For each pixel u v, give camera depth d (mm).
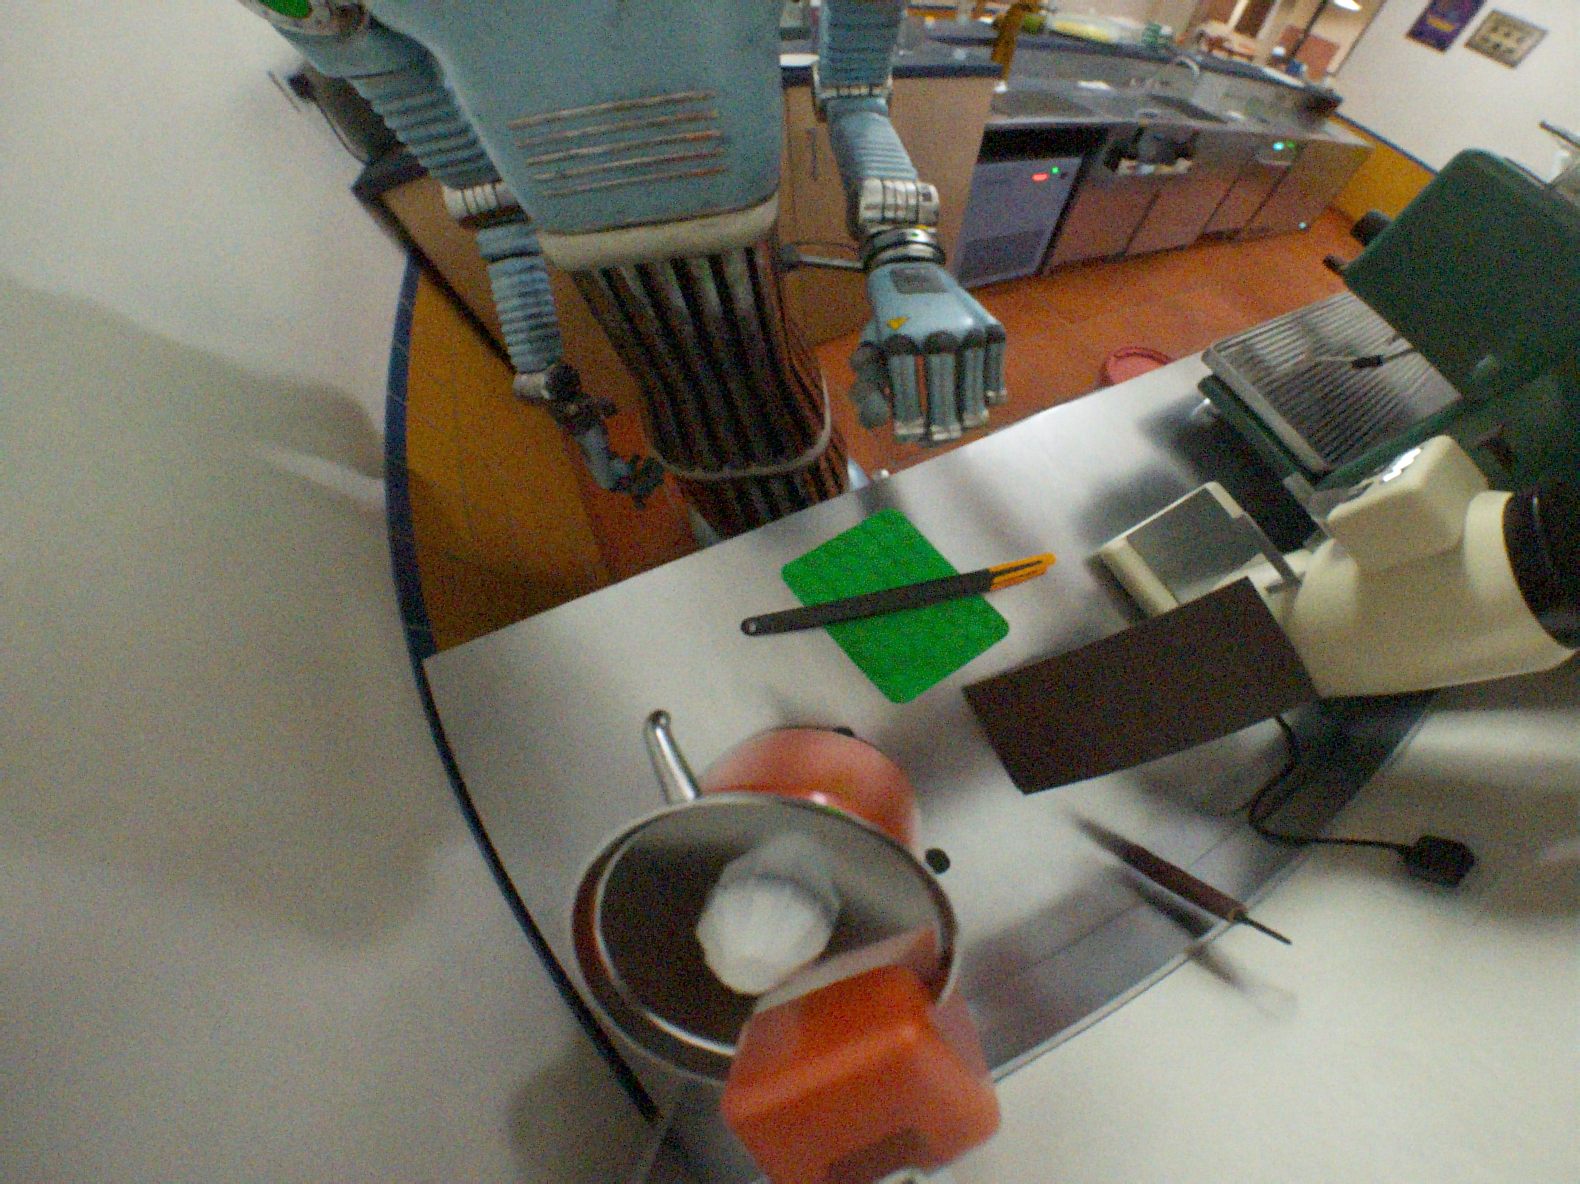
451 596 537
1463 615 210
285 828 170
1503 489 313
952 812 390
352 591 366
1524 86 1615
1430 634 230
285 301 382
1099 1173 104
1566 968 95
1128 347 1603
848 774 286
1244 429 577
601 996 123
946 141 1196
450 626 501
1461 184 242
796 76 833
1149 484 599
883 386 308
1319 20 5381
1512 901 143
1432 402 418
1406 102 2285
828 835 196
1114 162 1502
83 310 155
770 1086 93
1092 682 399
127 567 156
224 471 258
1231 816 392
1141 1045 180
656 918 162
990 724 426
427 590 493
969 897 343
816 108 476
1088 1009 225
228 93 287
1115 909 337
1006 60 1240
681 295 437
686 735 403
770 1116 83
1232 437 655
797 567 502
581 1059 201
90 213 158
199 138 254
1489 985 110
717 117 284
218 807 141
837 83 433
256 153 338
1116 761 370
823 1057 104
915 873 187
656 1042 115
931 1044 109
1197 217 2152
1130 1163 105
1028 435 618
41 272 129
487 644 415
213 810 138
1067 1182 104
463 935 223
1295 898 254
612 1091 192
